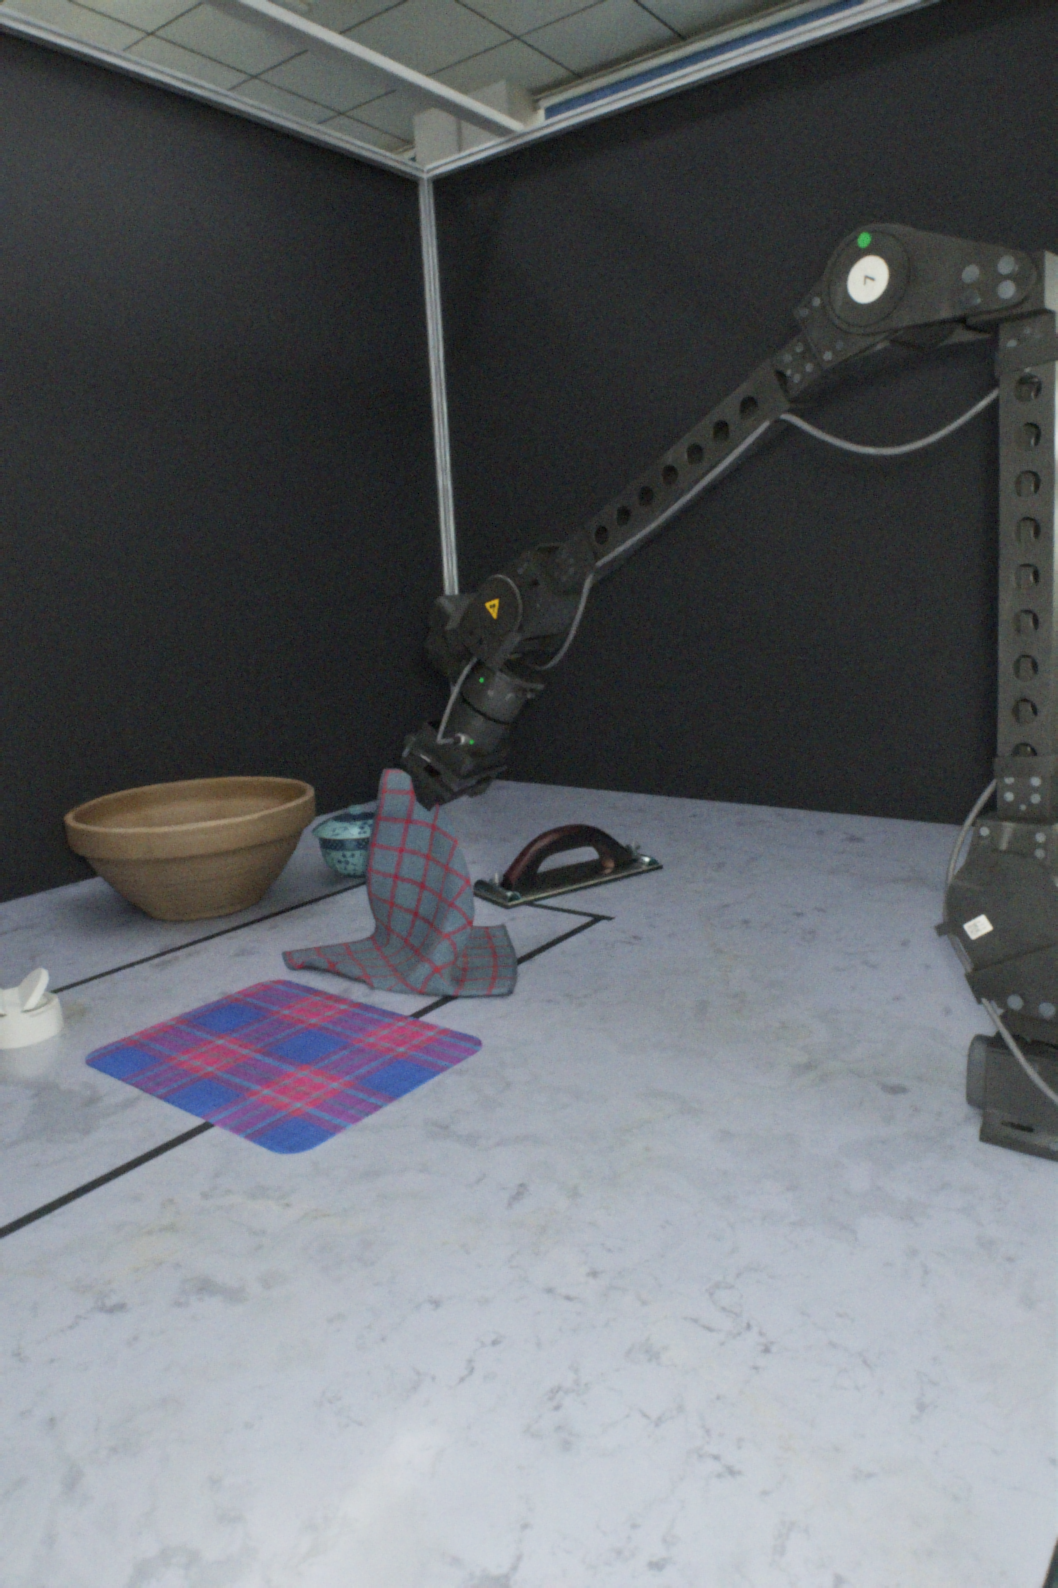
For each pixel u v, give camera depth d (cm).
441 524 186.8
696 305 151.7
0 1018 86.6
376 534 175.1
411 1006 91.7
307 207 157.9
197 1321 52.9
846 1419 44.6
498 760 102.2
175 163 139.6
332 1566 38.9
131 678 141.4
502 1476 42.7
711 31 480.8
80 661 135.3
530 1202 61.8
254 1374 49.0
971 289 57.9
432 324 179.4
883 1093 72.2
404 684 183.4
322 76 513.9
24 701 129.8
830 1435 43.8
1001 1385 45.8
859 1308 51.3
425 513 184.0
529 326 169.9
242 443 152.4
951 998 87.2
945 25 124.9
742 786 162.4
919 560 139.6
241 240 149.1
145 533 141.2
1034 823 62.5
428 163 565.9
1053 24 118.1
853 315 63.3
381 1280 55.5
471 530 185.4
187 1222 61.4
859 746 149.7
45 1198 64.5
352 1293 54.5
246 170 148.6
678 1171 64.2
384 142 597.7
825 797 154.3
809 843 138.0
